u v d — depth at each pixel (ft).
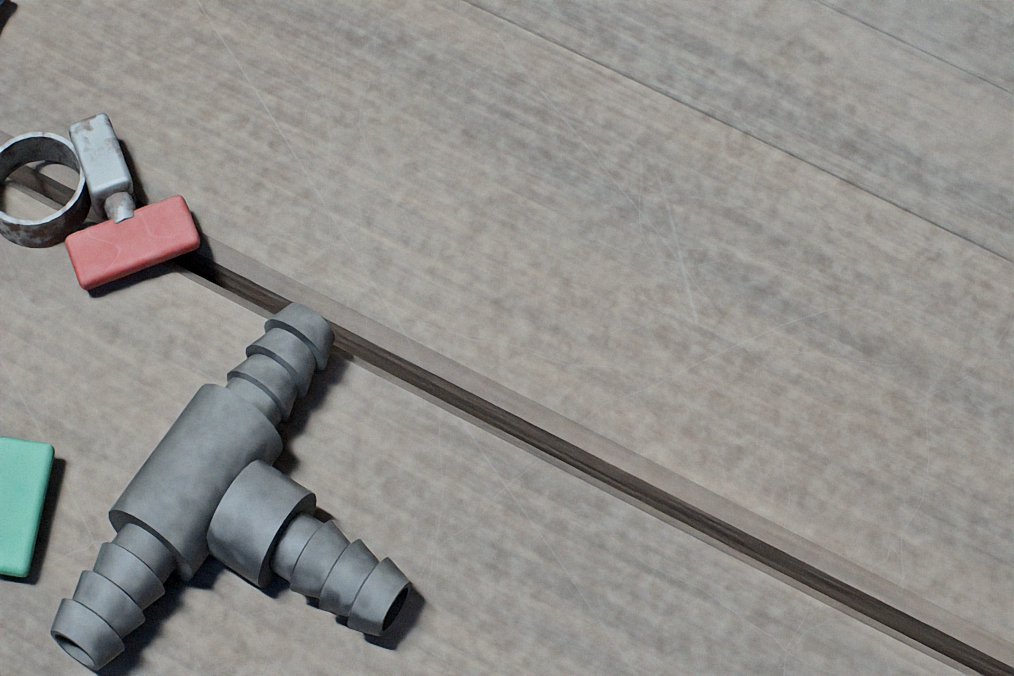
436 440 1.409
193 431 1.332
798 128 1.538
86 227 1.468
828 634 1.361
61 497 1.375
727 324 1.461
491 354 1.440
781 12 1.585
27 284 1.446
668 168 1.516
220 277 1.487
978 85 1.565
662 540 1.385
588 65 1.553
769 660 1.351
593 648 1.348
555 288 1.466
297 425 1.408
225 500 1.312
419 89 1.535
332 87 1.532
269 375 1.364
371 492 1.389
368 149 1.510
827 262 1.488
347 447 1.403
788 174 1.520
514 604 1.359
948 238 1.503
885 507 1.404
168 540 1.301
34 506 1.344
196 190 1.487
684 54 1.563
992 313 1.476
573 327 1.453
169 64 1.534
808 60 1.567
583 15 1.574
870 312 1.471
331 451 1.401
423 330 1.446
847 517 1.399
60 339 1.428
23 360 1.419
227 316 1.443
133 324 1.436
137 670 1.324
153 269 1.456
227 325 1.440
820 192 1.514
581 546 1.380
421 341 1.442
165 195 1.484
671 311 1.463
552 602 1.361
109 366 1.420
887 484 1.412
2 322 1.431
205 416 1.337
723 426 1.425
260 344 1.374
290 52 1.544
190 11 1.557
